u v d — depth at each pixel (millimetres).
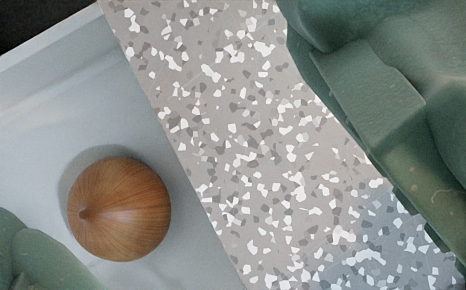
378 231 342
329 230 345
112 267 739
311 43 114
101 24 658
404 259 341
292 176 346
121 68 726
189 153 352
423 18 103
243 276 352
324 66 108
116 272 738
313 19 109
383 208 341
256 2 343
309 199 345
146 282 735
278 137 346
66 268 126
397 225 341
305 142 344
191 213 724
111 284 740
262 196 348
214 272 725
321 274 347
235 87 347
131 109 727
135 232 684
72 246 743
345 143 342
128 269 737
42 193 744
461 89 85
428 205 88
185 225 726
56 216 744
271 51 344
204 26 347
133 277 736
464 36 96
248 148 348
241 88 347
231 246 352
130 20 352
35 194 745
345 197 343
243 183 349
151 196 688
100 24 657
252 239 350
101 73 729
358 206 343
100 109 731
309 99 343
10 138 745
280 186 347
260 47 344
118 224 681
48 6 1318
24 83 701
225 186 351
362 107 94
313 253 347
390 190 340
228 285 724
